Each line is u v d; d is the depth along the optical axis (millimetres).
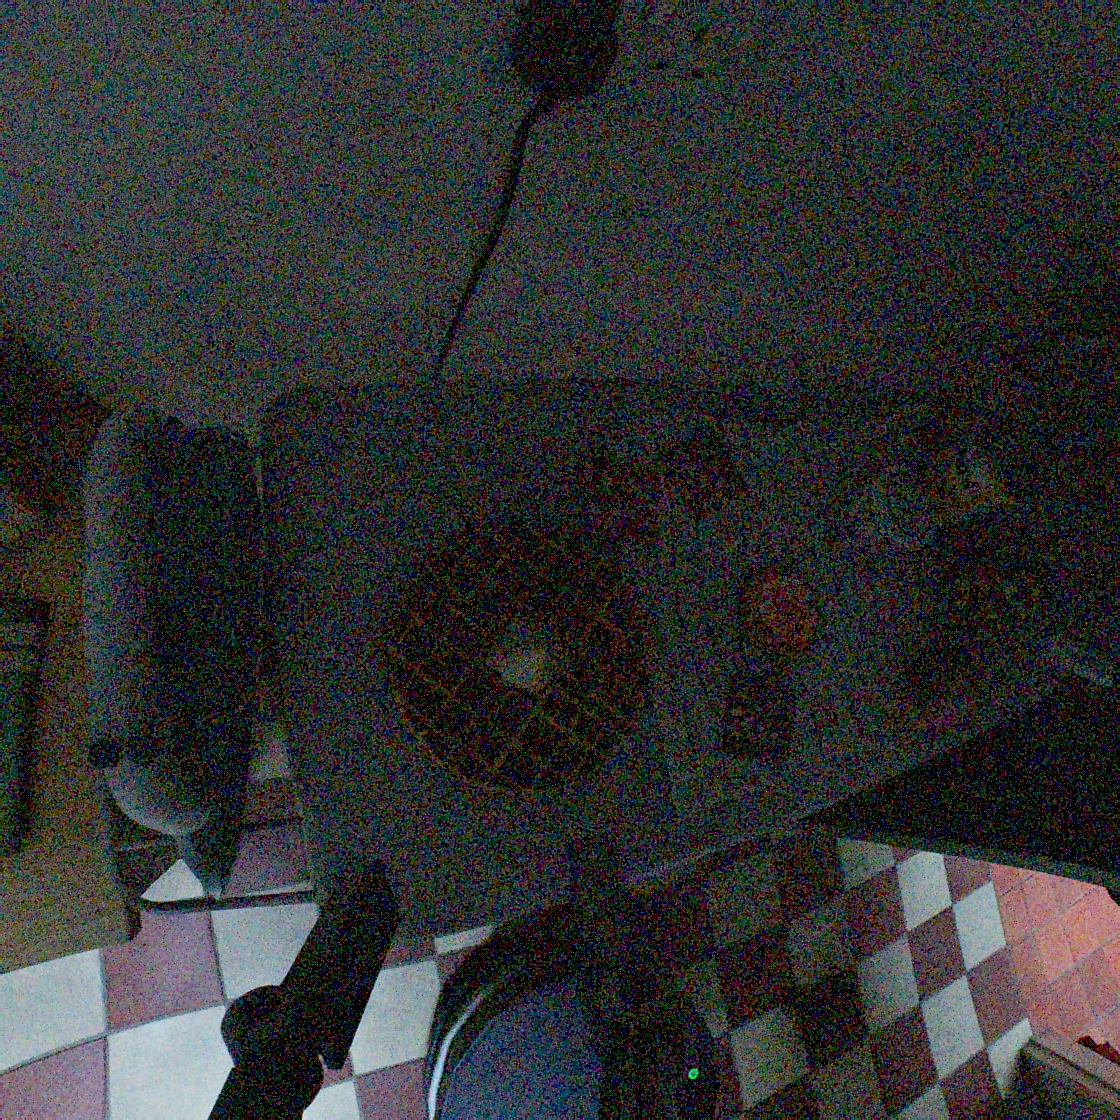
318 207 354
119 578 235
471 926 354
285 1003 118
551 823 386
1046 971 1548
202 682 299
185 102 258
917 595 542
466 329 535
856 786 466
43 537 446
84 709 425
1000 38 297
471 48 268
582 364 638
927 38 291
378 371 573
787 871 1370
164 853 541
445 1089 819
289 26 236
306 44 246
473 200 380
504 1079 841
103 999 892
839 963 1345
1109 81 339
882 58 300
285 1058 112
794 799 445
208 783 292
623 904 145
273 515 384
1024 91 334
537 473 449
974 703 438
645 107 324
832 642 493
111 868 310
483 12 249
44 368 426
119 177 288
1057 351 789
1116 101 355
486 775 367
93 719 330
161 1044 899
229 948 980
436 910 349
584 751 391
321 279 425
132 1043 886
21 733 394
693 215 431
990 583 480
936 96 330
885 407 599
